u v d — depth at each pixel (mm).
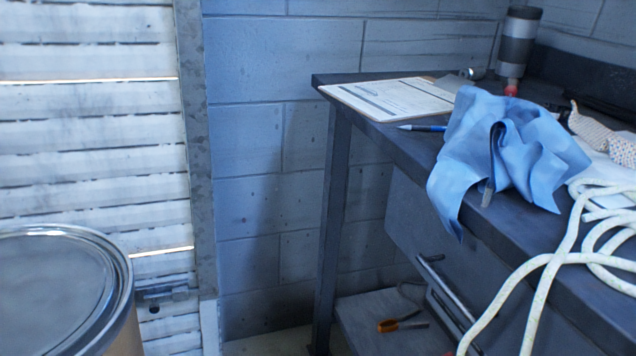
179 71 910
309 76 1099
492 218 502
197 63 888
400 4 1089
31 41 830
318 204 1296
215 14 962
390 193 793
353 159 1261
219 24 974
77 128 916
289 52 1054
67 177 959
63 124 906
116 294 712
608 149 693
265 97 1087
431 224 676
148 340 1239
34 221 980
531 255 444
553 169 533
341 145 1057
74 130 916
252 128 1114
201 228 1071
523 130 564
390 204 798
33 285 703
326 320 1334
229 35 992
